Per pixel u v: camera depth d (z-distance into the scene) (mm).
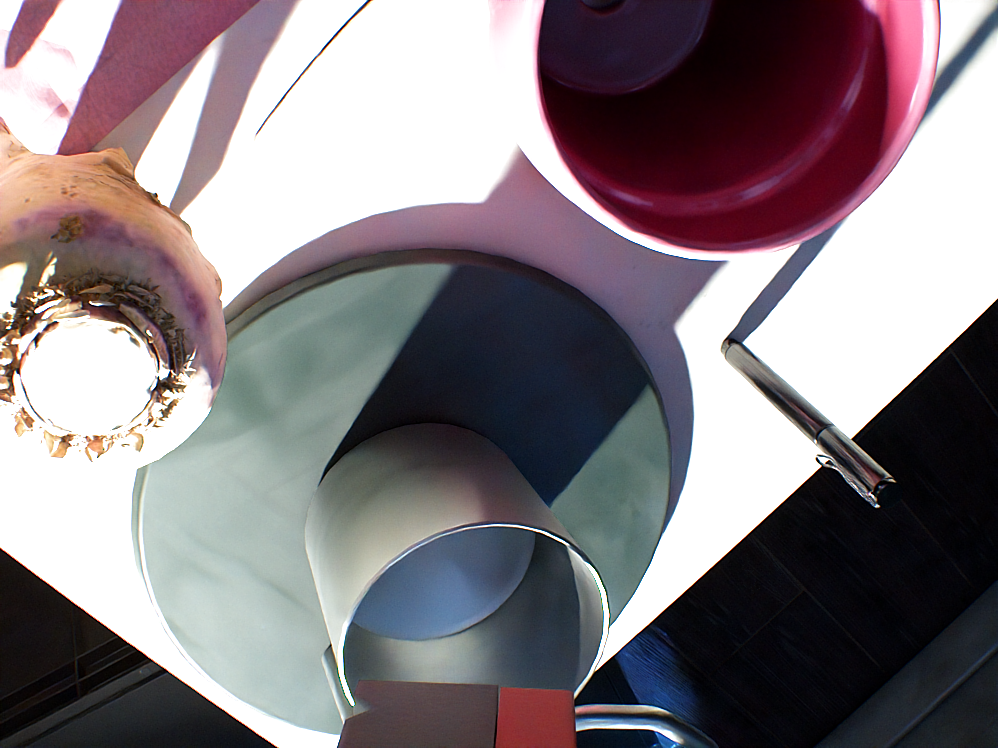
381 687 99
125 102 521
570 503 632
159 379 417
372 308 570
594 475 630
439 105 557
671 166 516
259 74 532
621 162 510
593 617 555
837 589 1886
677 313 623
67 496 576
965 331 1780
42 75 508
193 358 420
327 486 580
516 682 578
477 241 584
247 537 594
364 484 558
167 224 420
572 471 626
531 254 593
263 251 560
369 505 544
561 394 609
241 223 553
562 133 492
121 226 406
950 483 1872
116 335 398
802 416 568
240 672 619
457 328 583
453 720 94
